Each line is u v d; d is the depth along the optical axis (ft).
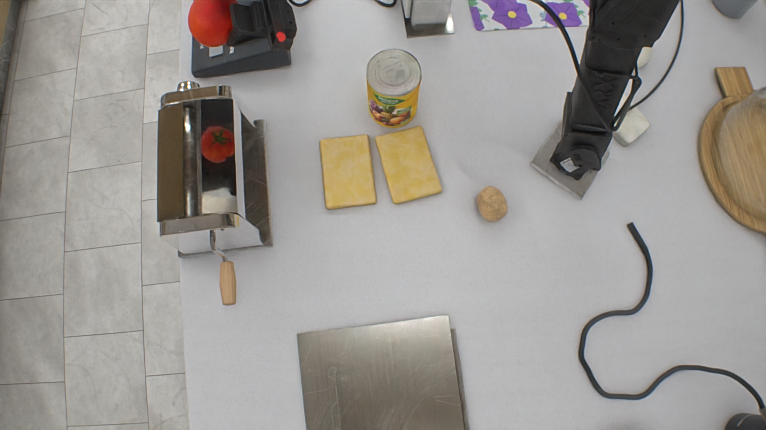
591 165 2.152
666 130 2.510
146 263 5.377
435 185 2.391
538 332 2.251
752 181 2.399
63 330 5.180
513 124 2.512
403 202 2.407
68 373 5.062
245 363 2.217
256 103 2.542
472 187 2.427
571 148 2.069
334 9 2.688
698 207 2.402
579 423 2.145
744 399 2.154
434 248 2.351
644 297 2.265
